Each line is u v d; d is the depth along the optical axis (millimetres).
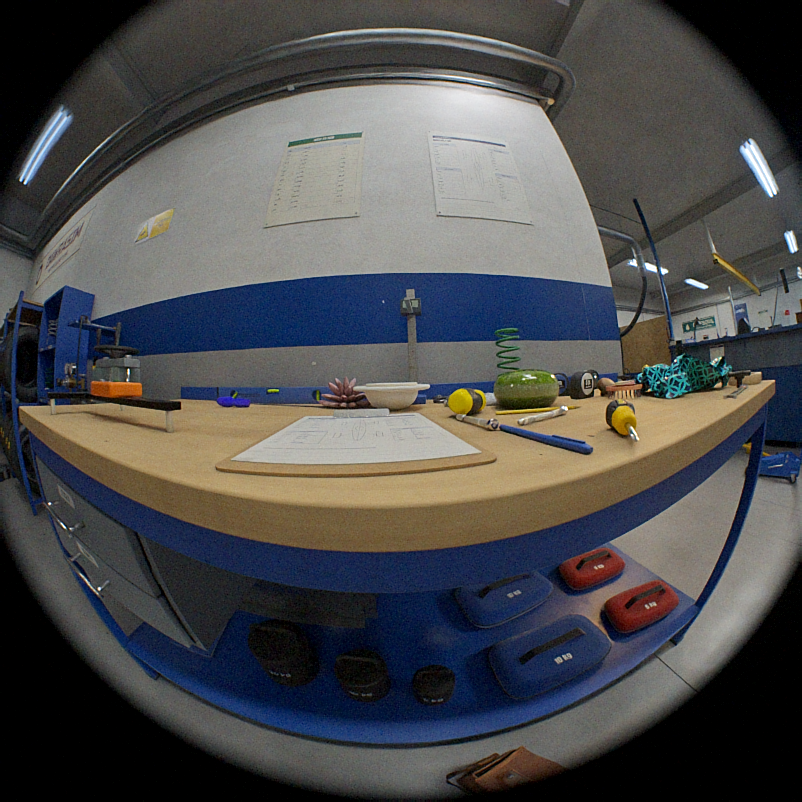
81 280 776
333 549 122
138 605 109
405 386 509
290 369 817
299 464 180
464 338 851
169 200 846
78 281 773
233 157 878
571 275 894
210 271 829
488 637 428
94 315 773
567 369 862
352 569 142
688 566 422
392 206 880
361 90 946
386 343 838
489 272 875
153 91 602
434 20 736
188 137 887
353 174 883
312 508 124
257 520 121
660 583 331
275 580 137
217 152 879
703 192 1547
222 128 897
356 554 143
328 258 853
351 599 547
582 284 894
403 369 834
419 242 872
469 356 848
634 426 182
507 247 888
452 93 970
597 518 152
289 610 522
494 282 873
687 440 139
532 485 133
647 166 1722
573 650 262
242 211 855
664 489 156
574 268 898
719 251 2649
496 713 158
